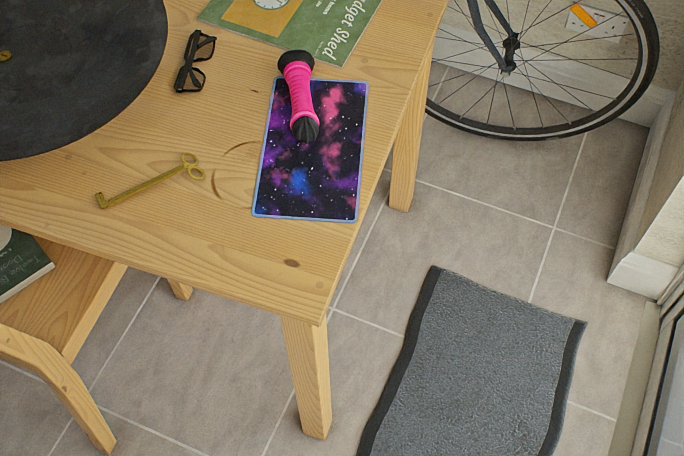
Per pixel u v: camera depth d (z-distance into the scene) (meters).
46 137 1.155
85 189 1.186
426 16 1.370
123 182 1.192
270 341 1.841
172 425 1.739
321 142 1.225
